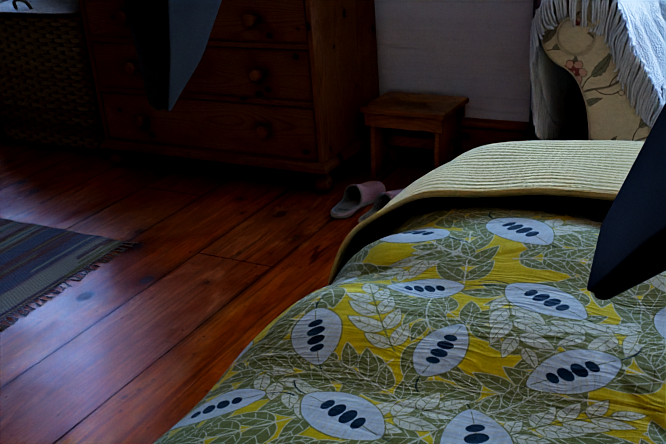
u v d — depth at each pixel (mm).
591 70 2167
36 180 3406
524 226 852
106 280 2522
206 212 2952
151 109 3258
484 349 663
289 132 2981
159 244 2733
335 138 3012
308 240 2669
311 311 759
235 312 2280
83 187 3286
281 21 2824
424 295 763
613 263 108
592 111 2206
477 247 820
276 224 2807
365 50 3132
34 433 1855
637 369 608
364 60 3135
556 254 782
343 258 1044
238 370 738
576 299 715
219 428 634
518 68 3005
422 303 745
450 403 618
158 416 1876
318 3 2791
